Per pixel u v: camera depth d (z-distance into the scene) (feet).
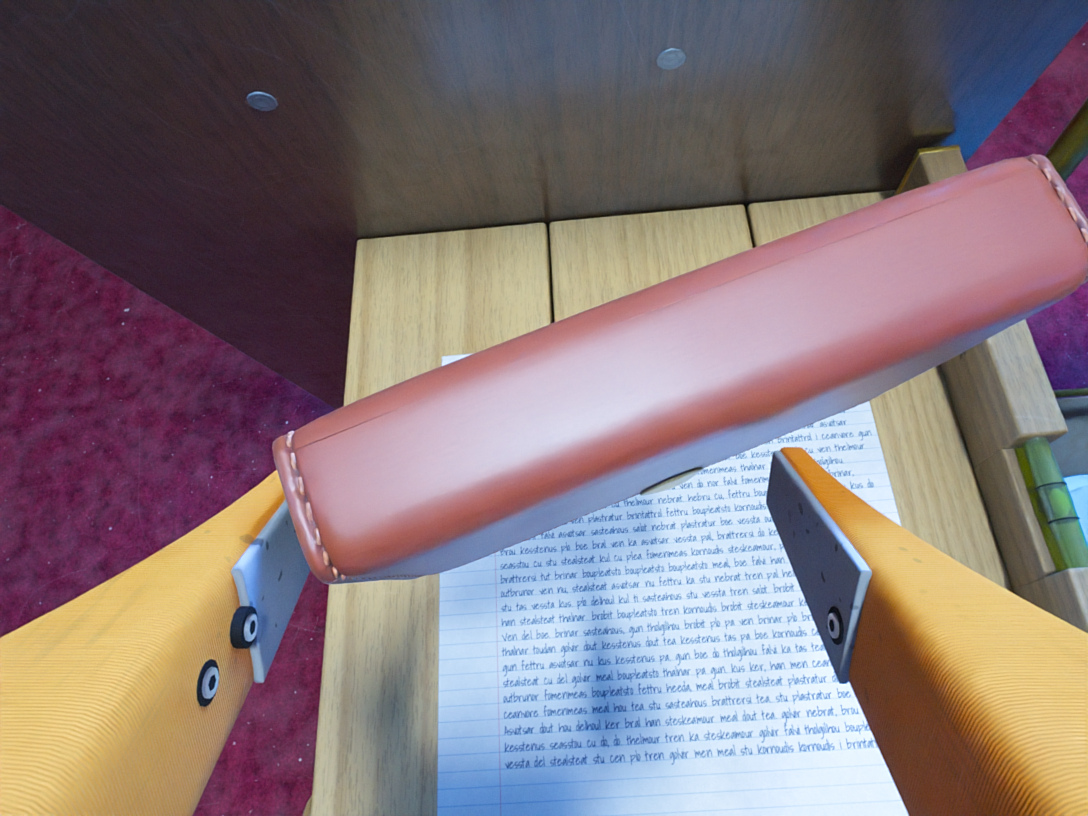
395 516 0.267
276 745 2.840
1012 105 1.248
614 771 1.105
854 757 1.085
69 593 3.166
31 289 3.876
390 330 1.464
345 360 2.387
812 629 1.164
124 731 0.193
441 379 0.280
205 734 0.236
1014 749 0.181
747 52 1.080
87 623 0.221
